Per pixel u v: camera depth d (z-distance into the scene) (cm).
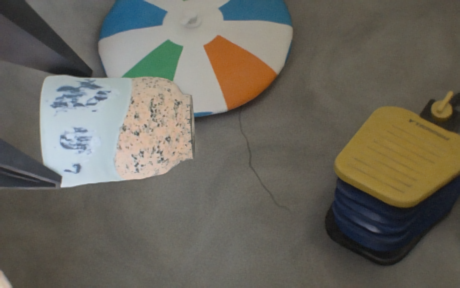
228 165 218.6
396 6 236.6
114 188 217.8
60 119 78.5
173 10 229.3
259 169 217.5
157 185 217.4
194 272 206.7
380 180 195.4
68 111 78.7
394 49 230.5
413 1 237.0
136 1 232.5
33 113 228.9
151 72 222.4
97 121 78.7
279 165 217.7
